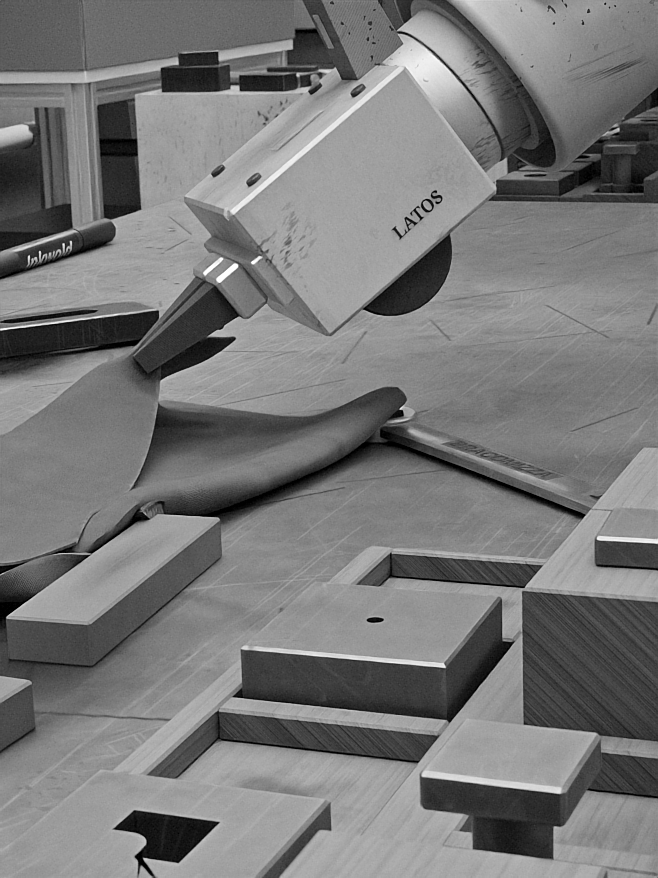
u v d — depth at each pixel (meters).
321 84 0.769
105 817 0.378
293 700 0.465
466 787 0.330
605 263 1.140
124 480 0.687
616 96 0.734
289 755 0.454
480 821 0.338
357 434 0.729
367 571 0.558
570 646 0.431
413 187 0.714
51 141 4.543
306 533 0.649
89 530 0.601
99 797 0.387
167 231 1.327
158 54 3.743
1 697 0.481
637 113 2.455
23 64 3.550
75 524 0.606
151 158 3.543
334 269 0.712
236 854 0.361
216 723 0.462
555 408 0.803
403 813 0.403
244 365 0.905
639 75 0.734
